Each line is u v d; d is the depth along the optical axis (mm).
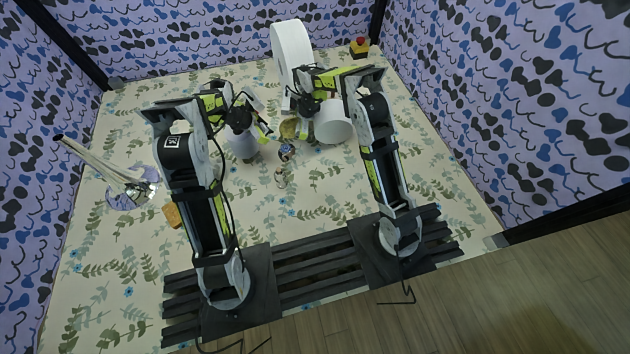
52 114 748
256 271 592
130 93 1005
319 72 574
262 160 831
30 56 728
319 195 762
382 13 1040
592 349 1228
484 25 622
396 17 973
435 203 703
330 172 805
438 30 779
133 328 585
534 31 516
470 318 1299
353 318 1302
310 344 1245
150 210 740
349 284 595
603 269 1421
